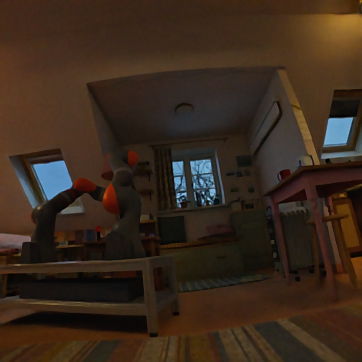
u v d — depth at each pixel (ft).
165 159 11.183
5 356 2.560
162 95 8.346
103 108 8.593
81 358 2.337
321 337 2.182
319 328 2.397
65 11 5.594
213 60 7.058
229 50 6.913
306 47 6.943
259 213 9.561
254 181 11.184
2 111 7.204
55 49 6.414
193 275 8.361
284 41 6.821
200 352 2.289
